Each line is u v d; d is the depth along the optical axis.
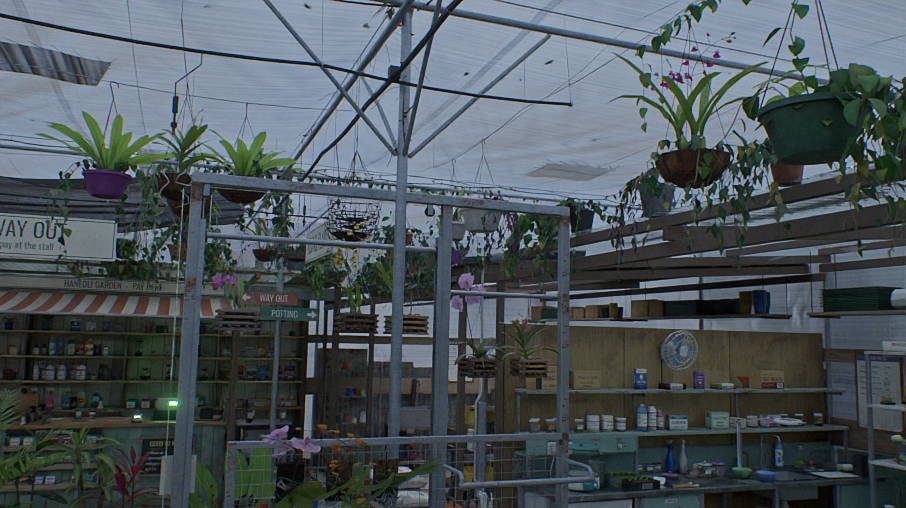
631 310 8.686
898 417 5.821
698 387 5.841
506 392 5.417
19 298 6.940
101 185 3.571
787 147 2.054
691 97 2.494
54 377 8.929
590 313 9.560
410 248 3.310
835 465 6.231
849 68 1.875
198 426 7.797
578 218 4.426
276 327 6.524
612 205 7.851
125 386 9.392
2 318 8.980
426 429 10.192
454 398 11.058
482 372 3.352
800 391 6.105
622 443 5.433
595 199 7.778
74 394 9.175
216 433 7.854
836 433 6.364
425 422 10.223
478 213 4.296
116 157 3.647
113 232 6.141
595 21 3.557
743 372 6.204
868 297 5.738
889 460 5.544
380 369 10.156
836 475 5.680
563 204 4.414
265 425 8.038
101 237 6.105
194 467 2.935
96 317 9.352
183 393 2.905
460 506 4.920
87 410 8.835
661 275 6.135
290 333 9.985
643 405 5.610
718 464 5.588
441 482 3.243
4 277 7.206
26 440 7.213
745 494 6.088
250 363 9.962
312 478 8.604
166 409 7.903
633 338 5.851
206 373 9.752
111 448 7.483
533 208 3.540
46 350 9.042
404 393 10.707
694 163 2.488
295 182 3.144
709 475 5.546
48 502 7.240
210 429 7.835
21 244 5.893
